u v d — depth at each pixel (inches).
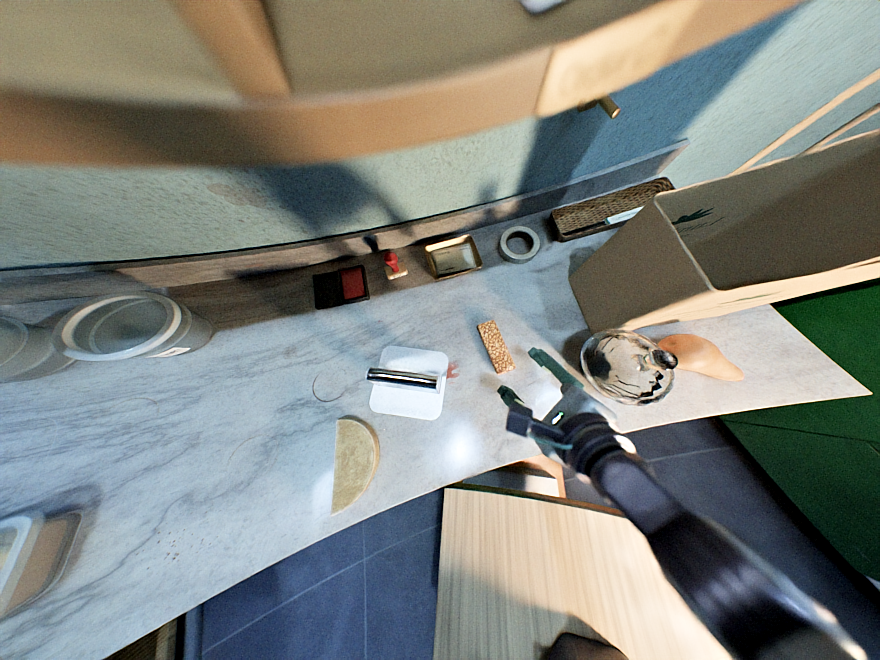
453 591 18.36
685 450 47.82
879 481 35.74
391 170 16.22
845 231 15.48
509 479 37.16
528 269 21.59
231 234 18.15
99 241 17.50
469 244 22.08
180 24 4.36
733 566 6.27
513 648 17.75
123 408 18.18
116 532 16.25
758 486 46.67
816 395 18.39
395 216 19.74
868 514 37.64
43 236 16.95
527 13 4.65
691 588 6.39
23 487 17.11
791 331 19.69
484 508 19.62
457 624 17.97
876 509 36.96
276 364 18.91
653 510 7.59
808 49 19.97
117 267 18.70
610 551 19.10
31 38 4.08
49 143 4.35
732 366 17.33
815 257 16.26
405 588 41.69
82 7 4.30
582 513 19.65
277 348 19.31
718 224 18.31
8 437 17.89
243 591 42.39
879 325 31.54
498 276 21.38
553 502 19.85
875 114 29.61
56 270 18.55
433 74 4.32
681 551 6.71
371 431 16.61
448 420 17.51
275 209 16.96
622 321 16.31
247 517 16.09
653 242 13.56
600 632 18.05
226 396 18.24
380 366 18.64
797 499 42.33
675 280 12.88
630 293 15.36
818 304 33.78
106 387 18.61
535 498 20.03
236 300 20.59
